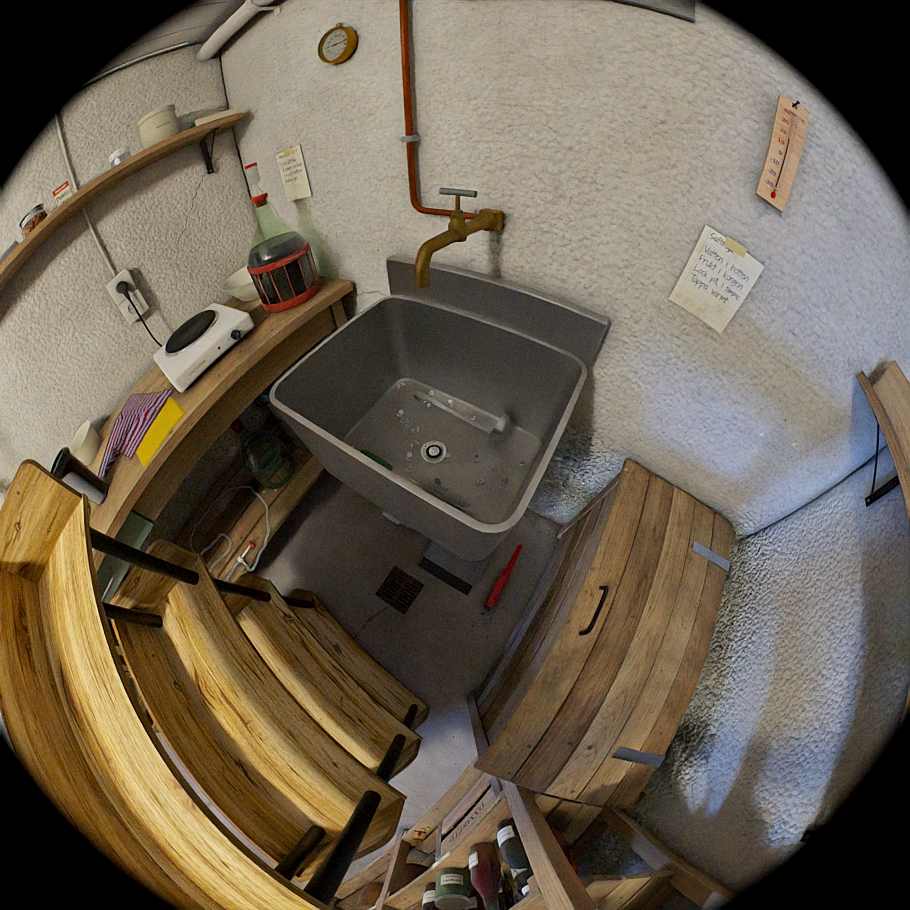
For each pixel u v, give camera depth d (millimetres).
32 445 260
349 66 198
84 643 116
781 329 255
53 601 123
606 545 602
